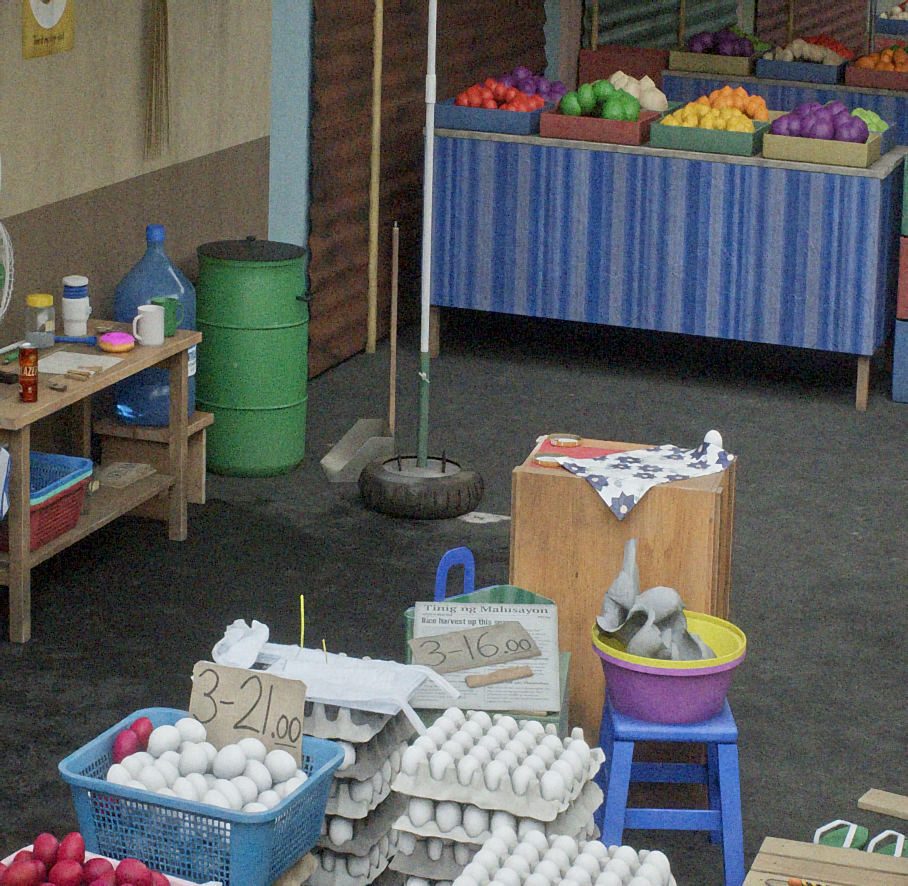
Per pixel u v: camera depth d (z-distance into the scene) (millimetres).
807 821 5685
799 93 12252
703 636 5460
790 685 6562
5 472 6426
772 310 9596
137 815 3976
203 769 4076
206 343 8243
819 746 6143
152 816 3998
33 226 7404
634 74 12800
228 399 8227
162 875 3849
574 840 4070
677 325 9731
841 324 9513
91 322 7629
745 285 9617
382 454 8301
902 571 7576
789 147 9504
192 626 6824
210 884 3792
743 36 12836
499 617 4788
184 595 7078
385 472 7970
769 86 12298
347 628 6866
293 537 7665
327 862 4295
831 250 9484
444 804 4002
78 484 6889
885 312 9753
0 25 7107
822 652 6826
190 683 6395
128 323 7636
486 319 10772
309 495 8120
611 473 5615
